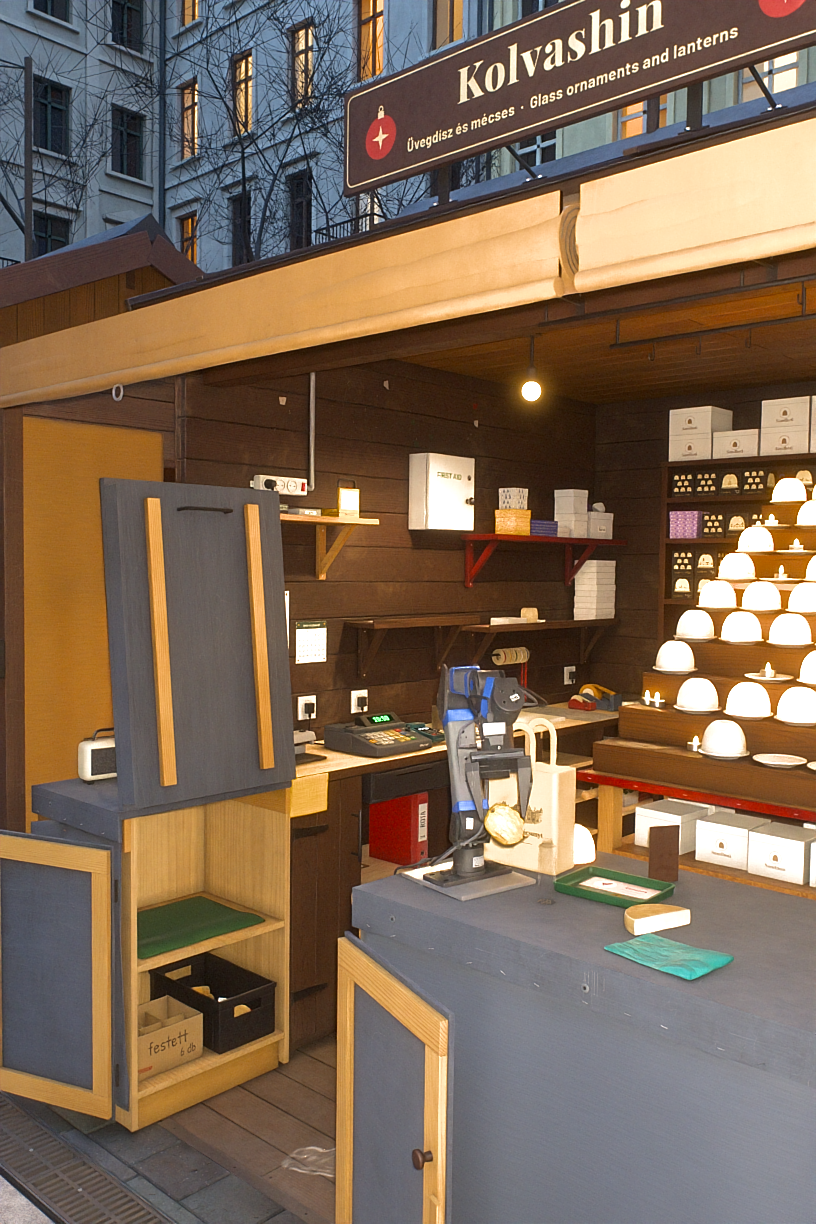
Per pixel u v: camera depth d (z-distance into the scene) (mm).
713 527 4485
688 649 2734
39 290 4162
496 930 1878
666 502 4608
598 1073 1746
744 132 1987
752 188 1190
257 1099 3010
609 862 2319
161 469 3407
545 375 4357
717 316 3290
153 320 2020
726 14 2249
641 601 4991
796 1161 1513
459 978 1947
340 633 3920
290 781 3147
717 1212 1591
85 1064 2769
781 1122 1526
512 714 1895
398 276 1567
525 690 1983
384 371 4028
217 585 2960
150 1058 2880
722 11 2255
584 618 4979
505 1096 1874
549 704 4948
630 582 5030
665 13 2348
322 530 3800
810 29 2127
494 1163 1890
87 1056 2765
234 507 3021
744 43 2224
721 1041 1571
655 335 3574
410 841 3756
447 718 2223
